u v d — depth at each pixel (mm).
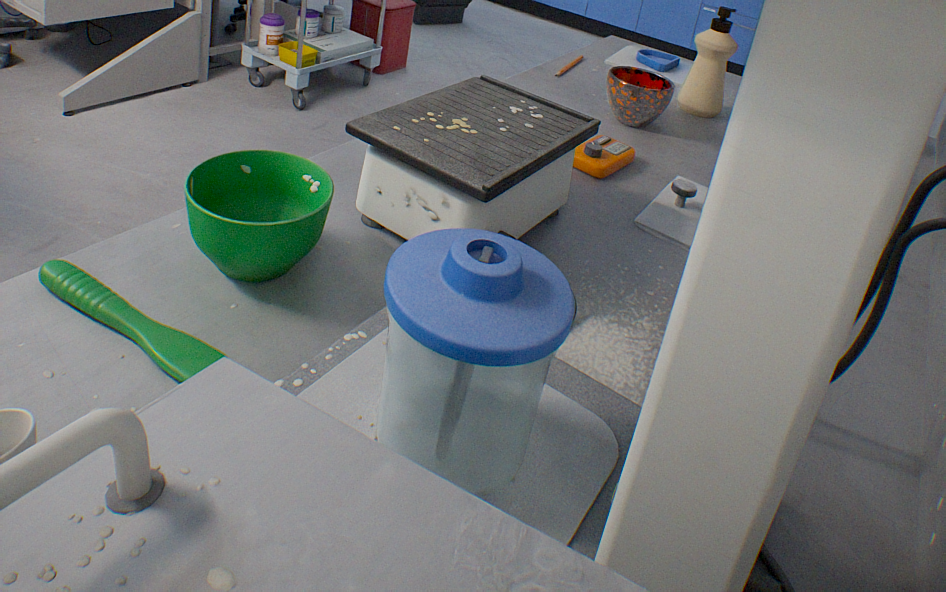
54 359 485
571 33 4990
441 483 242
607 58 1347
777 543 437
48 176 2298
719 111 1141
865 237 246
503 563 213
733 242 273
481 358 362
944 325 614
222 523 226
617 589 204
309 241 587
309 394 462
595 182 870
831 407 559
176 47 3017
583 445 457
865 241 247
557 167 729
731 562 297
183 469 246
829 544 441
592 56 1372
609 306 640
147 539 219
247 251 557
